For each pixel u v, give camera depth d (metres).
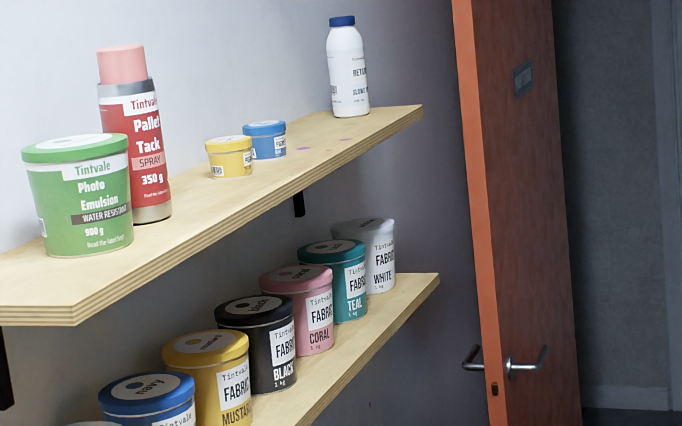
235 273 1.851
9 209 1.340
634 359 4.737
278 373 1.653
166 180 1.394
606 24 4.476
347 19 1.998
